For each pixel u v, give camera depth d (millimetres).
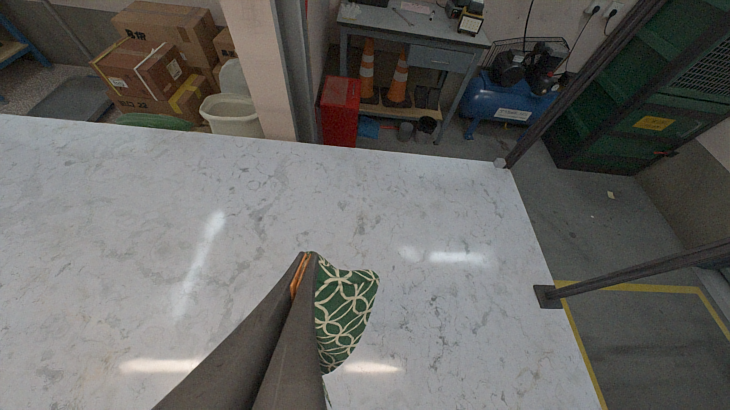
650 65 1571
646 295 1600
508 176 860
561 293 578
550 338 577
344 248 632
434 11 1541
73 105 1705
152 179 666
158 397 430
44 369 429
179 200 643
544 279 660
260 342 82
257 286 554
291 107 944
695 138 1871
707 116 1664
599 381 1280
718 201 1721
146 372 446
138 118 1515
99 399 418
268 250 602
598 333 1420
